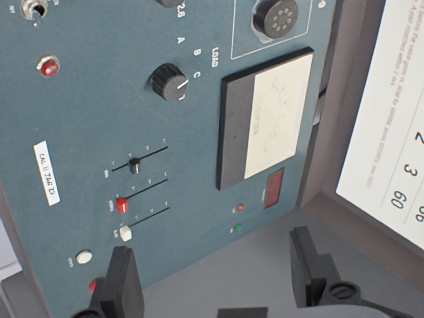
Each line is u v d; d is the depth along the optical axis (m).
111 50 0.372
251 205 0.615
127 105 0.413
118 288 0.184
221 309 0.144
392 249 0.639
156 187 0.494
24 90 0.349
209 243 0.612
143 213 0.507
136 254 0.541
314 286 0.176
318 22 0.485
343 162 0.649
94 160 0.427
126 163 0.451
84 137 0.406
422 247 0.618
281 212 0.669
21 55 0.332
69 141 0.400
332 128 0.620
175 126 0.459
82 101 0.384
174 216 0.539
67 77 0.364
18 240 0.434
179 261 0.598
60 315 0.530
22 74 0.341
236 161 0.527
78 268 0.500
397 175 0.593
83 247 0.485
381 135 0.582
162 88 0.399
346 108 0.603
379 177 0.615
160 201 0.511
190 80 0.436
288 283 0.820
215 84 0.456
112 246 0.510
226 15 0.415
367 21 0.523
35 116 0.367
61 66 0.355
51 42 0.339
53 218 0.439
